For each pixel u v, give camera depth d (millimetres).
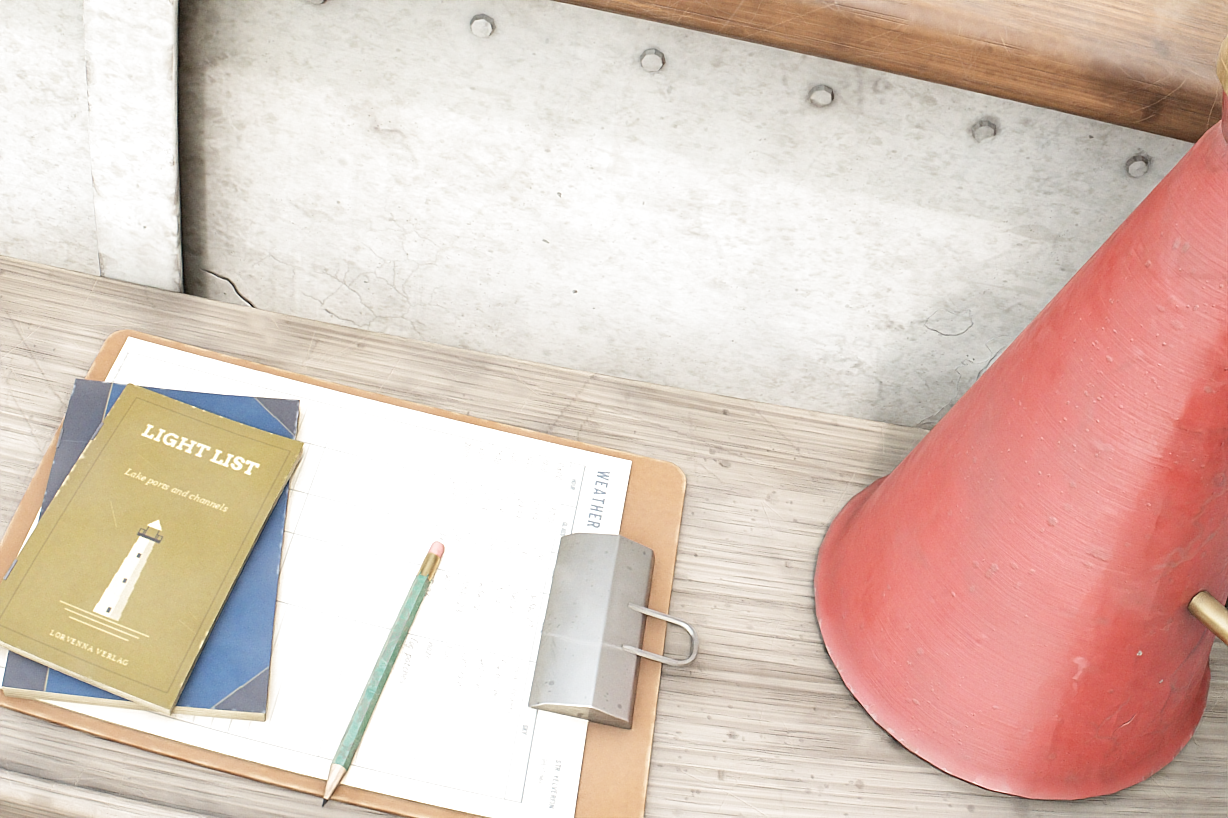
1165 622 628
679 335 848
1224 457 589
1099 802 670
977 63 668
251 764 522
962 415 651
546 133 744
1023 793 651
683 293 827
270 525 603
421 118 726
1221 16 756
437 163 746
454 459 682
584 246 796
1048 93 684
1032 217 823
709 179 777
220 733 524
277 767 525
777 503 745
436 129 732
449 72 710
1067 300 605
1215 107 701
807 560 723
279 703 547
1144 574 608
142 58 603
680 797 596
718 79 737
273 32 678
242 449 621
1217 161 547
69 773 484
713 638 666
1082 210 824
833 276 833
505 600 633
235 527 589
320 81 701
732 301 836
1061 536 602
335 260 778
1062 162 800
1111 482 588
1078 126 786
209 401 638
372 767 544
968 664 634
